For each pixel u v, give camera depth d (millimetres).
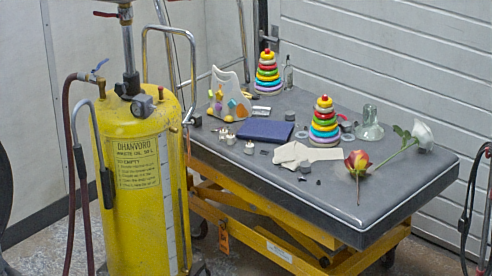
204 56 3991
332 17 3290
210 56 3994
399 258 3249
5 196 2483
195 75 2871
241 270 3218
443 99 3040
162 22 3080
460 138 3045
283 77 3607
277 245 2938
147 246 2824
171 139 2722
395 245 3137
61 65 3339
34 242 3412
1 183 2458
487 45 2825
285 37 3515
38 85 3276
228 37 3854
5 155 2437
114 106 2706
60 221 3543
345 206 2595
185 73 3922
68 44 3337
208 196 3215
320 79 3454
